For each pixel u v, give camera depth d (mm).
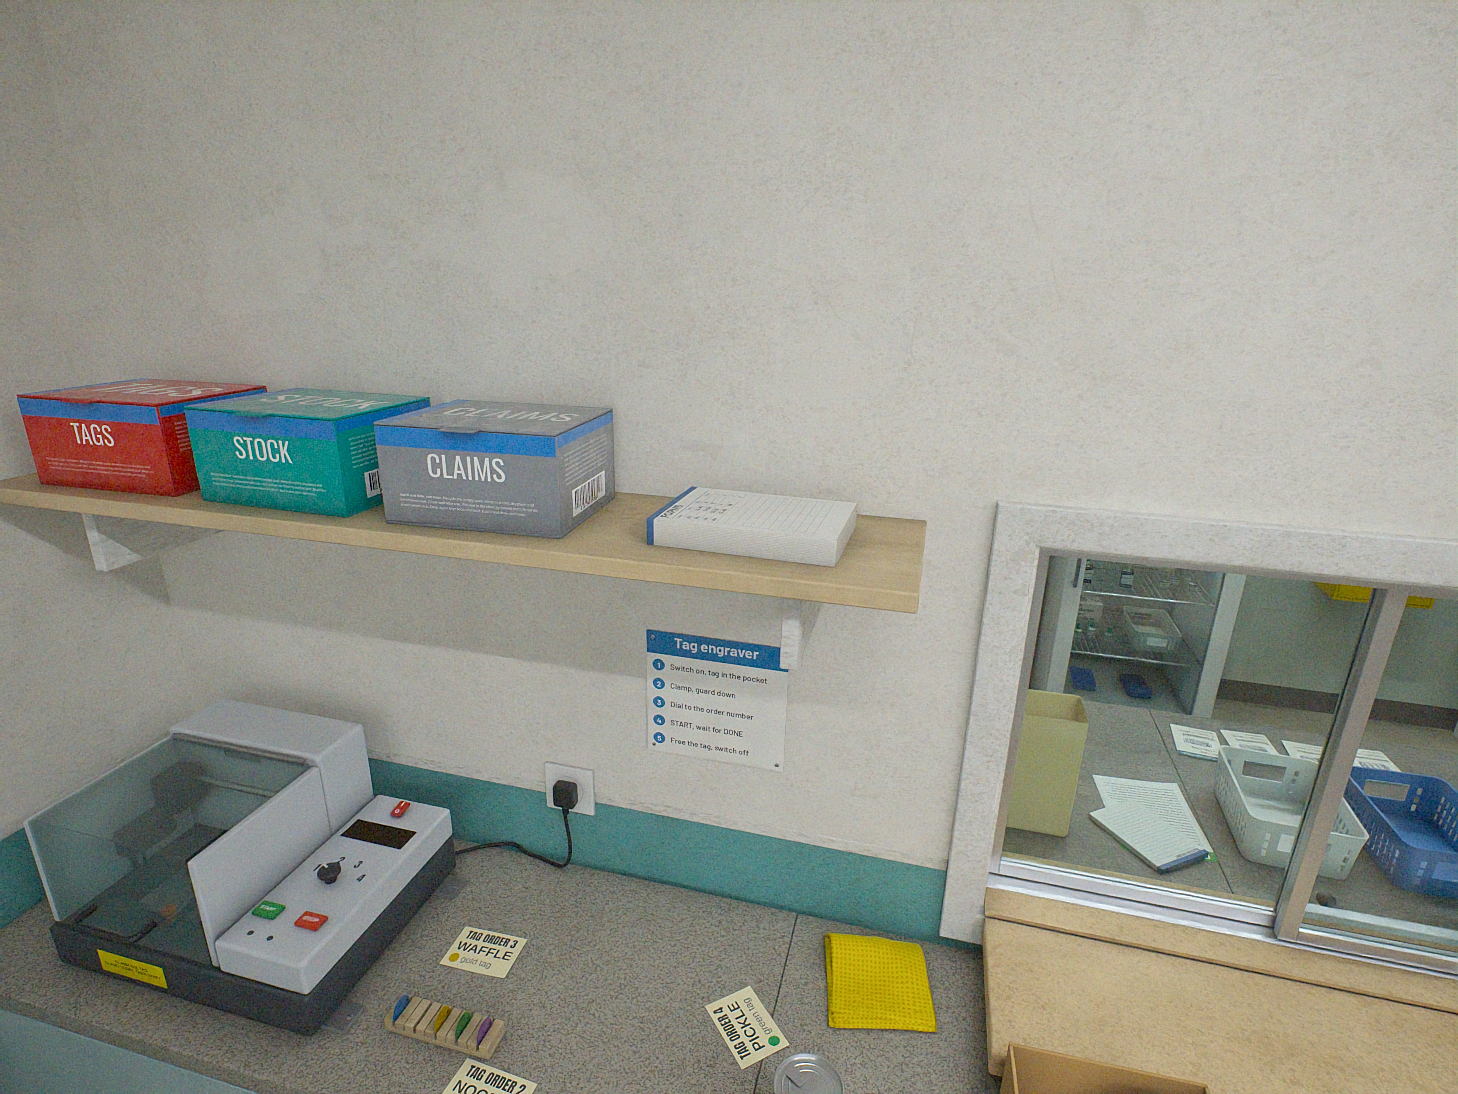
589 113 938
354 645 1298
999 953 1059
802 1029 1025
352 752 1217
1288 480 866
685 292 975
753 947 1149
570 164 963
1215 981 1024
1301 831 1053
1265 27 752
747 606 1088
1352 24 735
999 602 977
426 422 892
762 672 1110
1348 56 743
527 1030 1016
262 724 1227
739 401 1000
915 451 962
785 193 909
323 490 942
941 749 1078
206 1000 1027
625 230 970
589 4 901
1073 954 1060
